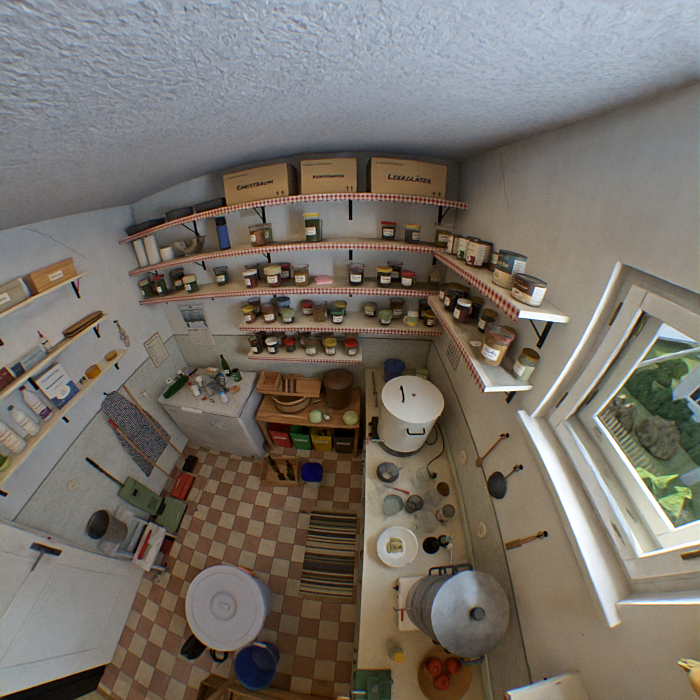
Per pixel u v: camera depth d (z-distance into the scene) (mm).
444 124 522
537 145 398
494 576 506
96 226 943
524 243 608
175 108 310
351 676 547
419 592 504
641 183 153
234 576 871
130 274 1325
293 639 794
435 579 510
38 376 629
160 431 1602
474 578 403
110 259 1138
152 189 1026
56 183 350
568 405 459
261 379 1891
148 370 1655
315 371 2088
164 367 1870
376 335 1795
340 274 1523
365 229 1318
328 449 2190
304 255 1460
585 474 341
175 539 1312
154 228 1112
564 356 462
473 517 806
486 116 388
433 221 1227
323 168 924
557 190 390
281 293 1370
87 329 913
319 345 1808
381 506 1024
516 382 618
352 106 470
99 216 942
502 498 645
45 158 215
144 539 1086
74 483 775
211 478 1897
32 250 546
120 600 665
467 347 798
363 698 271
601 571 174
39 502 511
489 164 699
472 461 948
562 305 465
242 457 2139
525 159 476
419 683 280
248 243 1425
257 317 1655
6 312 411
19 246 468
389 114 513
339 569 1262
